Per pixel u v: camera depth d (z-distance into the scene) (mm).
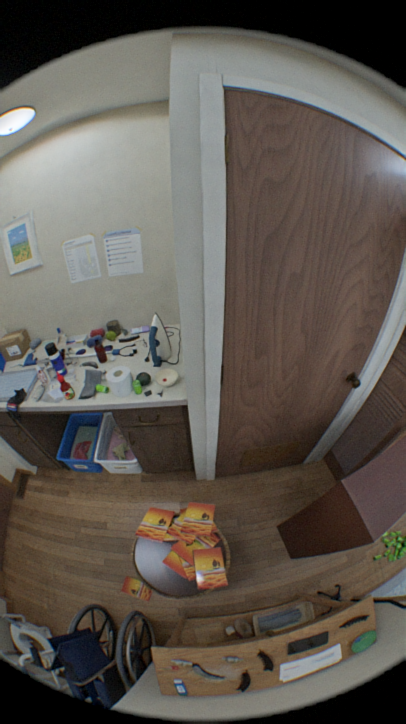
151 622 676
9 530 967
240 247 528
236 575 962
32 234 856
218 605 797
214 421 1002
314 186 397
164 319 1405
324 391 974
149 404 934
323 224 476
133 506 1337
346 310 680
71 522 1174
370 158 285
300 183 396
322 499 718
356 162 312
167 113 521
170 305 1344
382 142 215
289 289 621
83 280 1146
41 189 688
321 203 432
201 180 392
